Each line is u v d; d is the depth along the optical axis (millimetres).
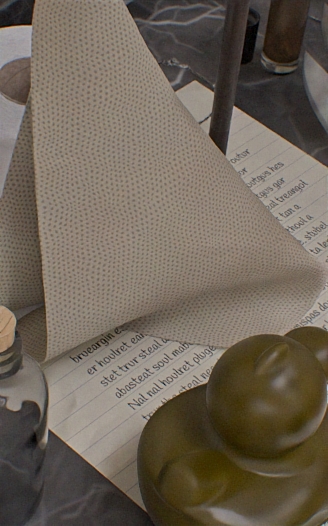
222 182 567
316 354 516
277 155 706
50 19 523
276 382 495
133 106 536
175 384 598
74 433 575
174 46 761
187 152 554
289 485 516
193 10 786
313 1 802
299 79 751
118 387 594
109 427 579
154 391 594
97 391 591
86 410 584
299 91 744
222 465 514
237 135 714
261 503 509
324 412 511
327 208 682
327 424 541
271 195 685
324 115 710
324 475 524
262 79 748
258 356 500
